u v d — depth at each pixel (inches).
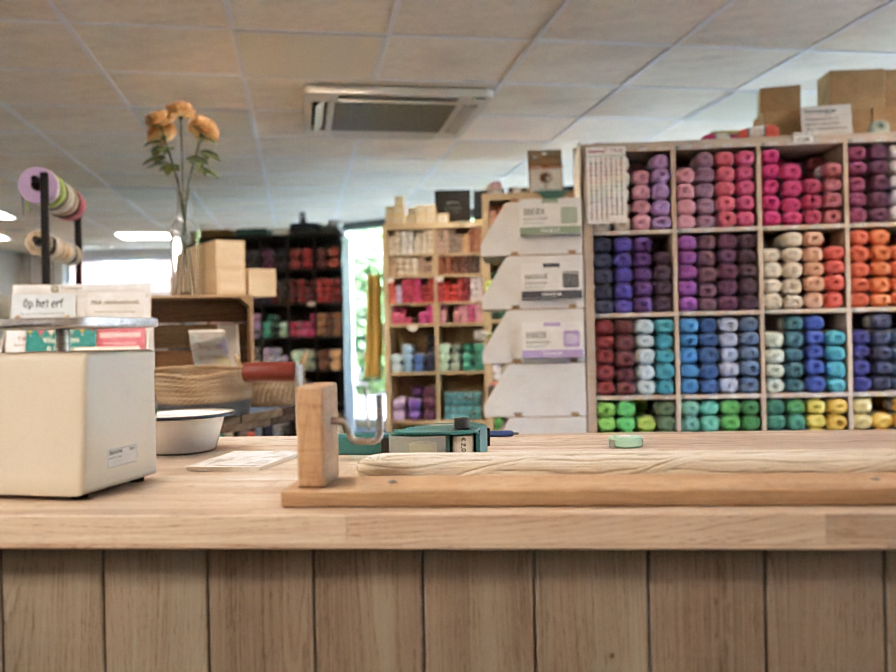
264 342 283.94
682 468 38.87
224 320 147.78
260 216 346.71
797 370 141.14
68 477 37.34
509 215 144.78
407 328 258.93
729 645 33.33
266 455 48.62
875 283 139.68
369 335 251.69
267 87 166.76
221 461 46.67
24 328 37.39
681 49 149.34
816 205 140.36
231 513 34.04
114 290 122.00
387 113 181.28
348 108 176.57
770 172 141.06
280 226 379.92
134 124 193.31
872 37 145.24
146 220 351.16
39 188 126.76
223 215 341.54
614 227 144.27
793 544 31.96
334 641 34.73
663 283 143.08
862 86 147.82
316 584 34.80
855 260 140.15
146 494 38.59
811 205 140.46
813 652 33.04
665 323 142.46
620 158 142.64
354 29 136.02
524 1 125.97
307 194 294.91
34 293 119.85
